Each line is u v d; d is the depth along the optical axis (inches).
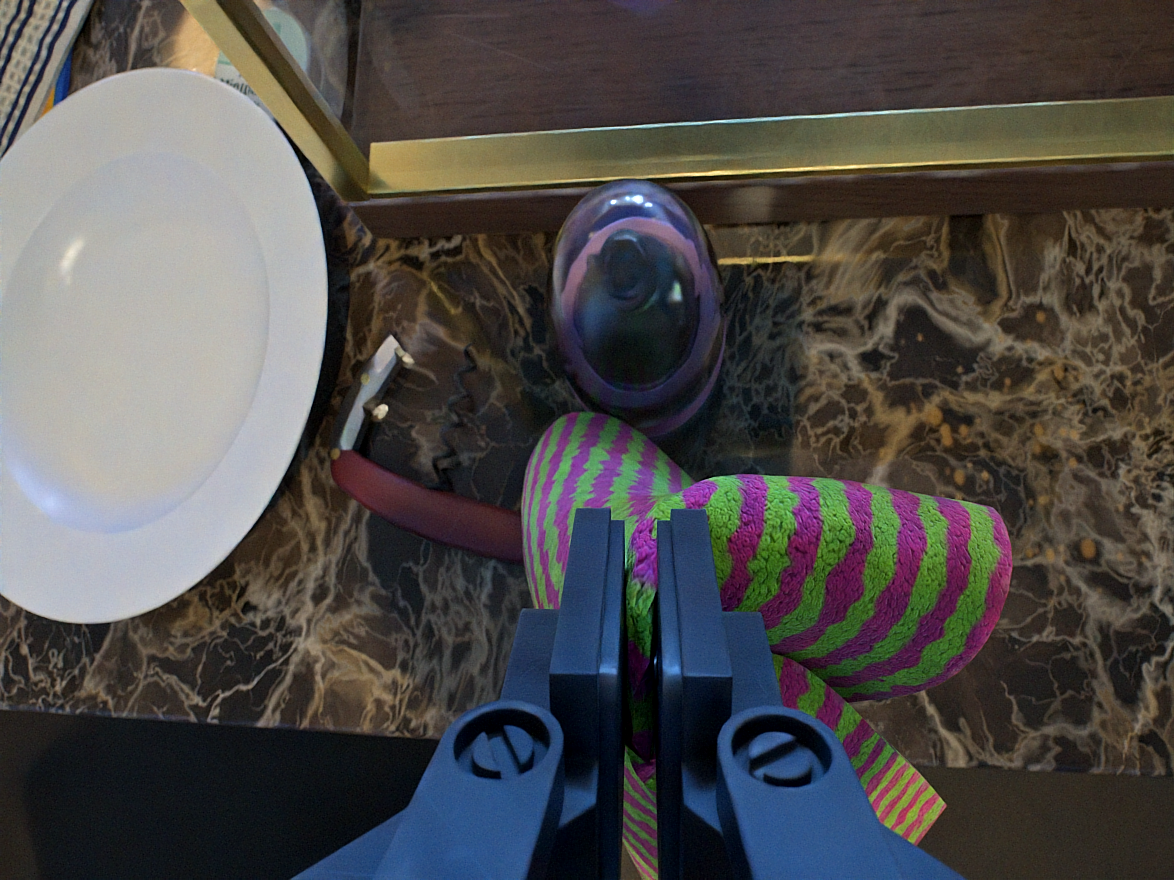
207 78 16.06
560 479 8.65
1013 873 44.56
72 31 18.15
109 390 16.44
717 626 3.57
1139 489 13.35
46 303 16.80
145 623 15.80
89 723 54.76
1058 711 13.00
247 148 15.81
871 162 13.32
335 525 15.50
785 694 5.48
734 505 4.96
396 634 14.96
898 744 13.31
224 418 15.89
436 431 15.48
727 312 14.96
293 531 15.62
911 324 14.39
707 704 3.28
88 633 15.96
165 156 16.35
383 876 2.56
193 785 52.88
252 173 15.75
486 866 2.59
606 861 3.55
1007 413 13.88
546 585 7.00
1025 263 14.24
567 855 3.11
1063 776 44.94
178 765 53.27
